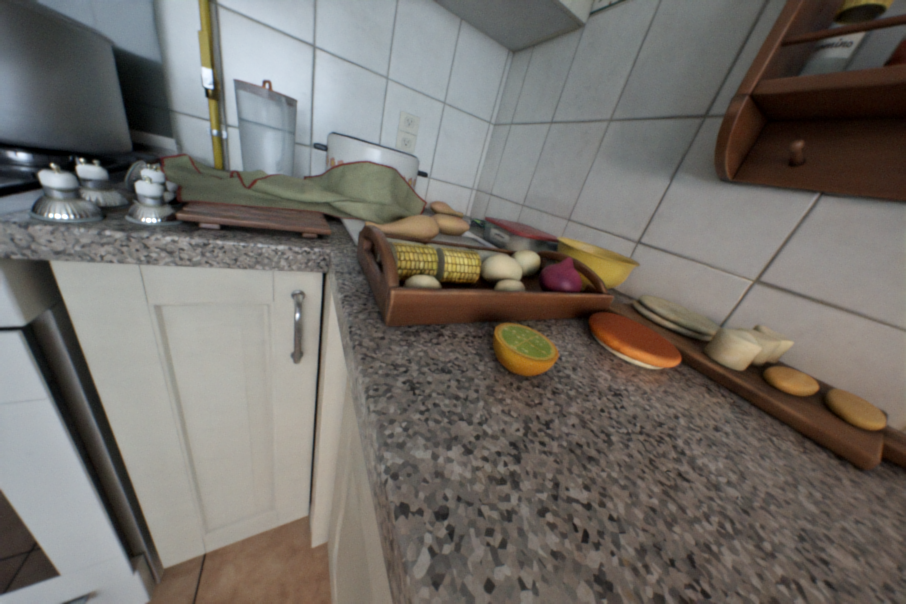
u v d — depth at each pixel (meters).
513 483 0.150
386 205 0.605
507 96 0.987
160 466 0.476
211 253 0.337
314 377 0.536
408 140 0.932
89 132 0.461
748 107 0.382
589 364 0.289
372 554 0.319
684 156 0.531
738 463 0.210
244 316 0.428
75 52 0.424
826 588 0.142
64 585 0.457
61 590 0.458
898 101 0.304
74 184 0.285
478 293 0.289
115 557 0.477
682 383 0.303
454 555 0.115
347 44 0.752
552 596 0.111
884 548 0.173
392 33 0.786
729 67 0.476
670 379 0.305
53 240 0.273
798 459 0.233
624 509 0.153
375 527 0.292
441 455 0.154
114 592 0.523
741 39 0.464
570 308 0.380
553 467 0.165
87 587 0.479
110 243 0.292
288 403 0.536
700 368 0.338
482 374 0.229
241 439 0.527
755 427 0.261
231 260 0.350
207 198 0.415
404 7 0.771
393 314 0.252
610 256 0.614
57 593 0.458
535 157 0.865
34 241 0.267
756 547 0.152
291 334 0.473
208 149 0.724
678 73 0.541
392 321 0.255
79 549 0.439
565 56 0.773
